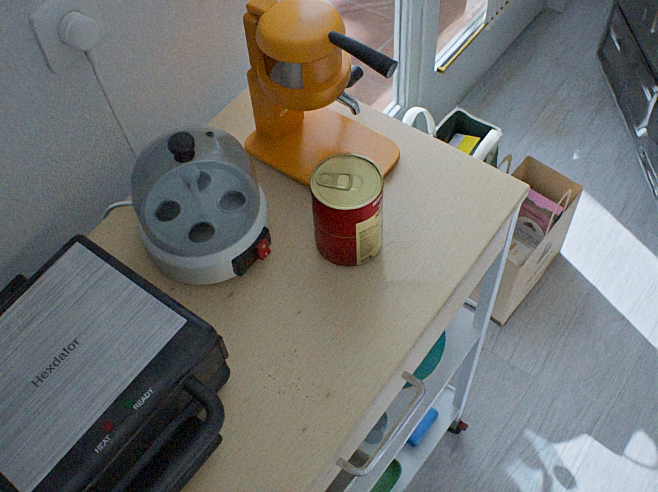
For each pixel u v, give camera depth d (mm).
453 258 874
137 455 681
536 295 1826
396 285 856
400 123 1002
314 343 818
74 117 869
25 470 619
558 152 2093
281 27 798
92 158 932
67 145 882
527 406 1659
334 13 811
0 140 787
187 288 866
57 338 695
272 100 862
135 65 914
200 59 1018
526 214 1774
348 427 760
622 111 2093
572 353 1730
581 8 2474
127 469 677
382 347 811
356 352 809
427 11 1658
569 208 1662
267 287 862
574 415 1640
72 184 923
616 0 2087
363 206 783
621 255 1882
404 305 840
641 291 1817
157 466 712
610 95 2221
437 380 1172
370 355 806
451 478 1573
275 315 840
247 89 1054
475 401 1674
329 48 798
